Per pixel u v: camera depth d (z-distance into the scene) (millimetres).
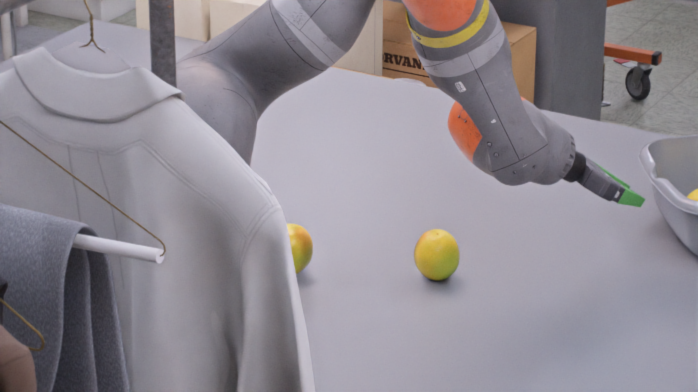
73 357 1921
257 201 1952
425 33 3013
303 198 3696
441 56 3050
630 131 4003
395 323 3245
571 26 5411
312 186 3747
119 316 2109
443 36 3011
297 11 2961
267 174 3797
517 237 3546
